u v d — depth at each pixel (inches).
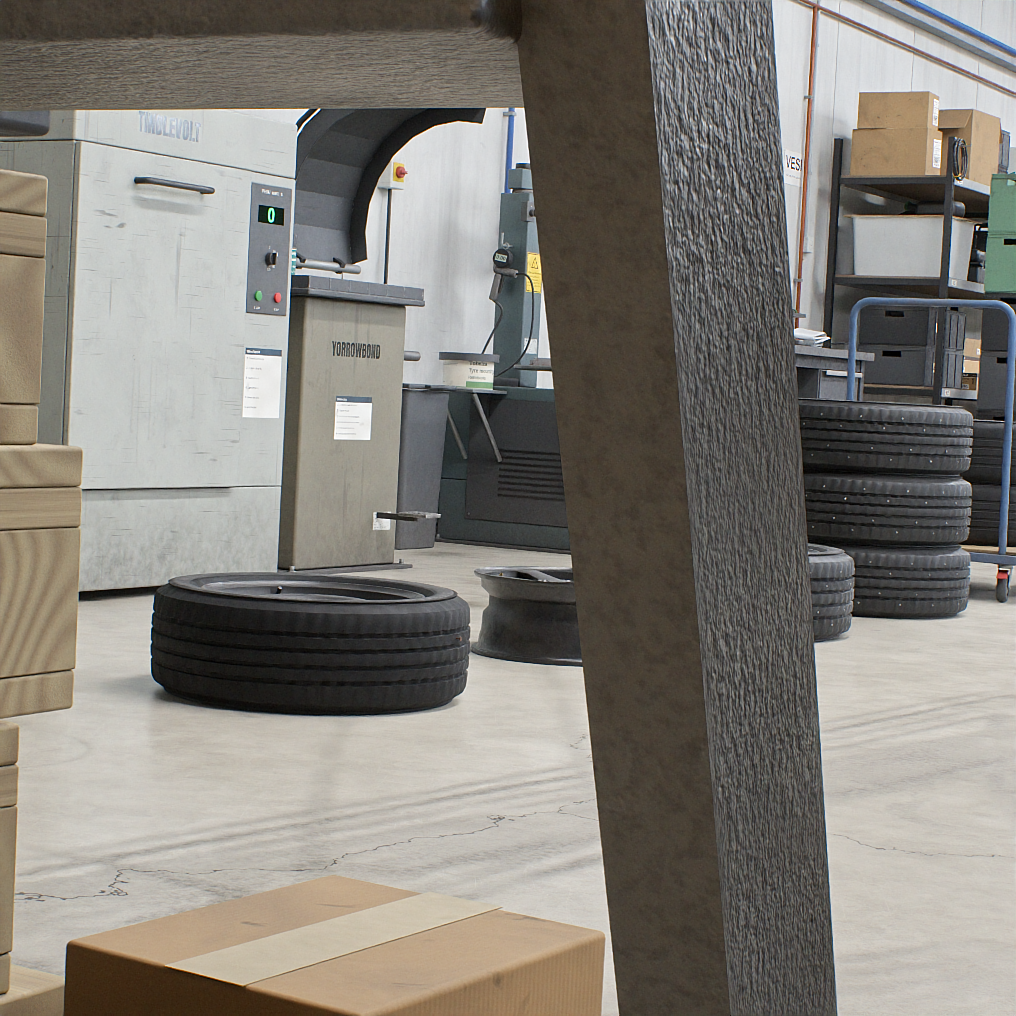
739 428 13.79
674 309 12.57
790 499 14.90
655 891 14.01
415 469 321.86
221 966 41.90
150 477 232.39
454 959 43.42
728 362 13.53
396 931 45.31
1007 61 566.05
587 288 12.69
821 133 478.77
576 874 110.68
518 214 349.87
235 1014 40.84
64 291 221.02
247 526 248.52
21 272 45.24
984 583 314.66
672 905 14.00
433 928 45.78
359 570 280.20
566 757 146.06
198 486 239.29
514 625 197.18
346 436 278.30
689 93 12.66
